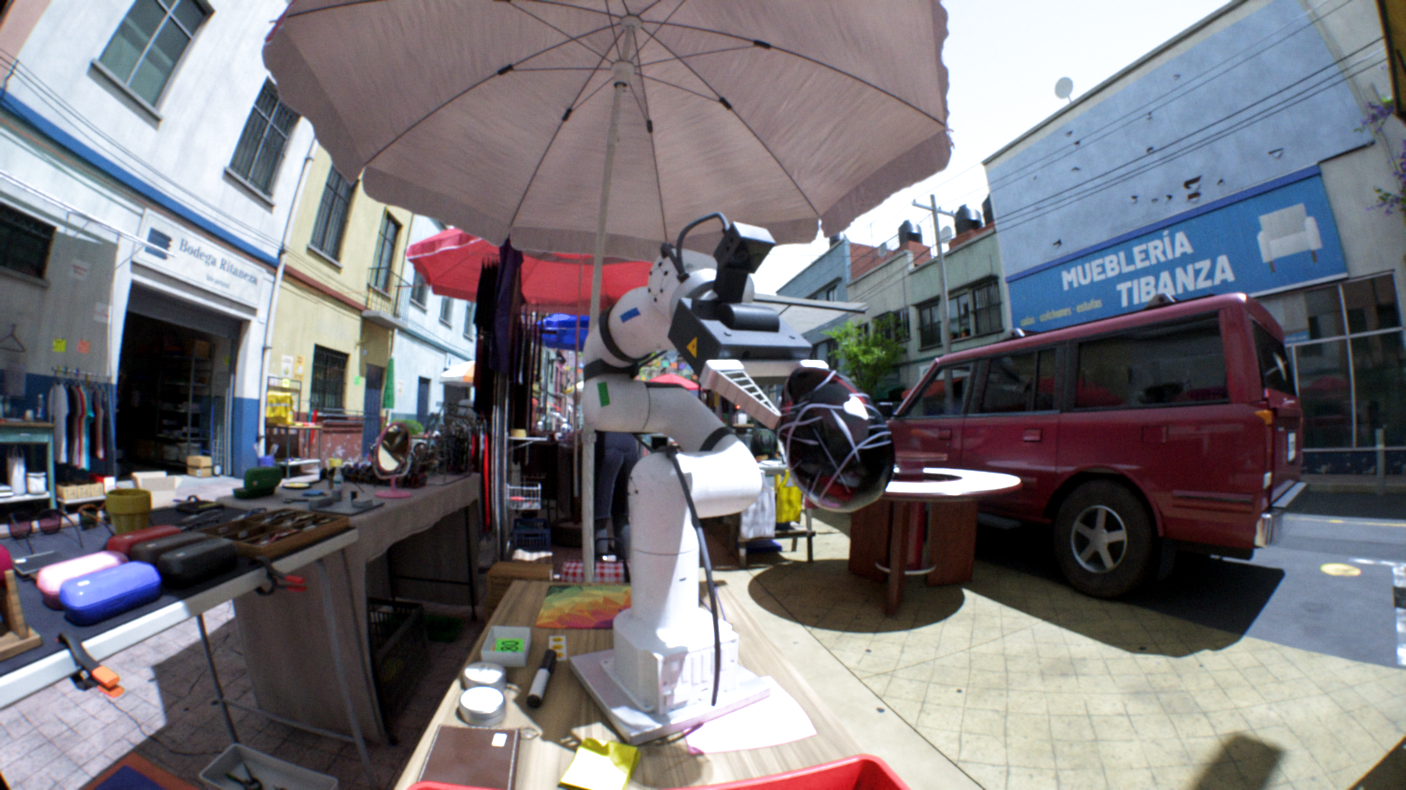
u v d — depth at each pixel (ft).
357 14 2.516
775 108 5.290
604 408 2.036
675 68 5.195
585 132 6.034
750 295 1.693
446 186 5.721
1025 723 3.512
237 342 13.875
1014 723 3.569
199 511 1.996
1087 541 7.043
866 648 6.020
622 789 0.978
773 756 1.176
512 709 1.325
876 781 0.905
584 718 1.343
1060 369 8.098
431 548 6.482
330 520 2.494
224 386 13.498
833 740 1.242
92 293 5.007
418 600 6.298
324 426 20.638
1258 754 1.391
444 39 3.523
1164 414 5.426
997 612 6.706
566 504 14.665
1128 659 4.084
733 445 1.904
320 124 3.199
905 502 7.424
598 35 4.635
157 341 11.444
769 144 6.024
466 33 3.625
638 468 1.614
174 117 6.640
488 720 1.194
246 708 1.976
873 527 9.412
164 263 8.043
